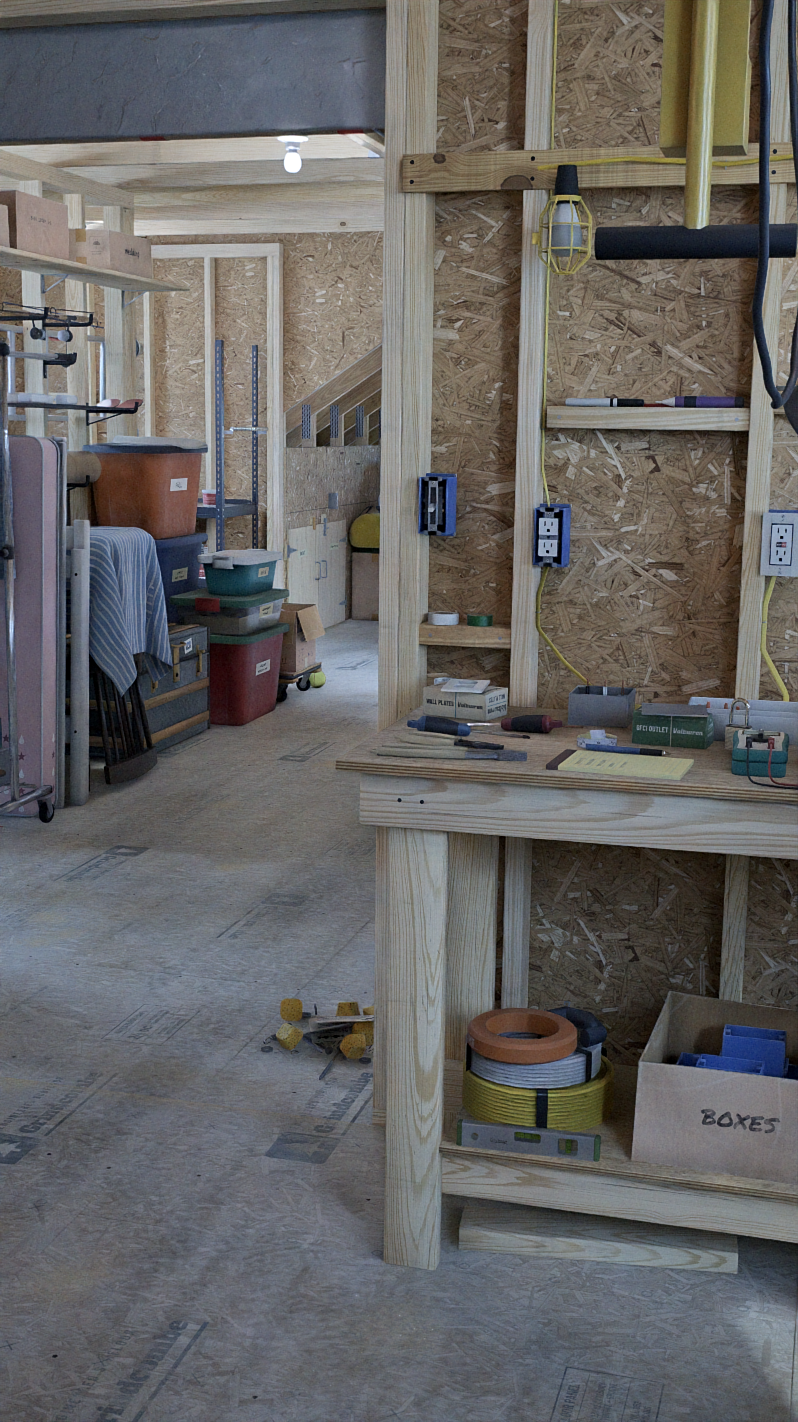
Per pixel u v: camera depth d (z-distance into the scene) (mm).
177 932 4422
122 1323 2498
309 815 5771
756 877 3005
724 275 2839
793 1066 2781
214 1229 2794
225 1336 2467
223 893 4796
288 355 9986
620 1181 2591
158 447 7285
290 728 7422
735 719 2655
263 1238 2765
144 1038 3657
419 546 2992
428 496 2955
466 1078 2755
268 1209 2868
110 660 5885
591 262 2895
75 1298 2568
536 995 3160
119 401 7526
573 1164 2567
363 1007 3872
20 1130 3172
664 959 3079
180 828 5559
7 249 6071
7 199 6155
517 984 3084
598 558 2982
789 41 1372
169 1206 2874
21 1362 2391
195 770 6493
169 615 7617
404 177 2861
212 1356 2413
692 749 2598
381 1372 2379
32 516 5538
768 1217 2535
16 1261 2678
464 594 3061
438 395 3010
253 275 9958
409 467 2968
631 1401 2316
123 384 7796
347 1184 2967
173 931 4431
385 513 2995
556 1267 2683
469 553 3045
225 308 10042
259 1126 3207
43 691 5621
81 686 5795
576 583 3001
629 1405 2307
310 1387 2339
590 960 3119
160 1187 2945
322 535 10876
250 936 4397
